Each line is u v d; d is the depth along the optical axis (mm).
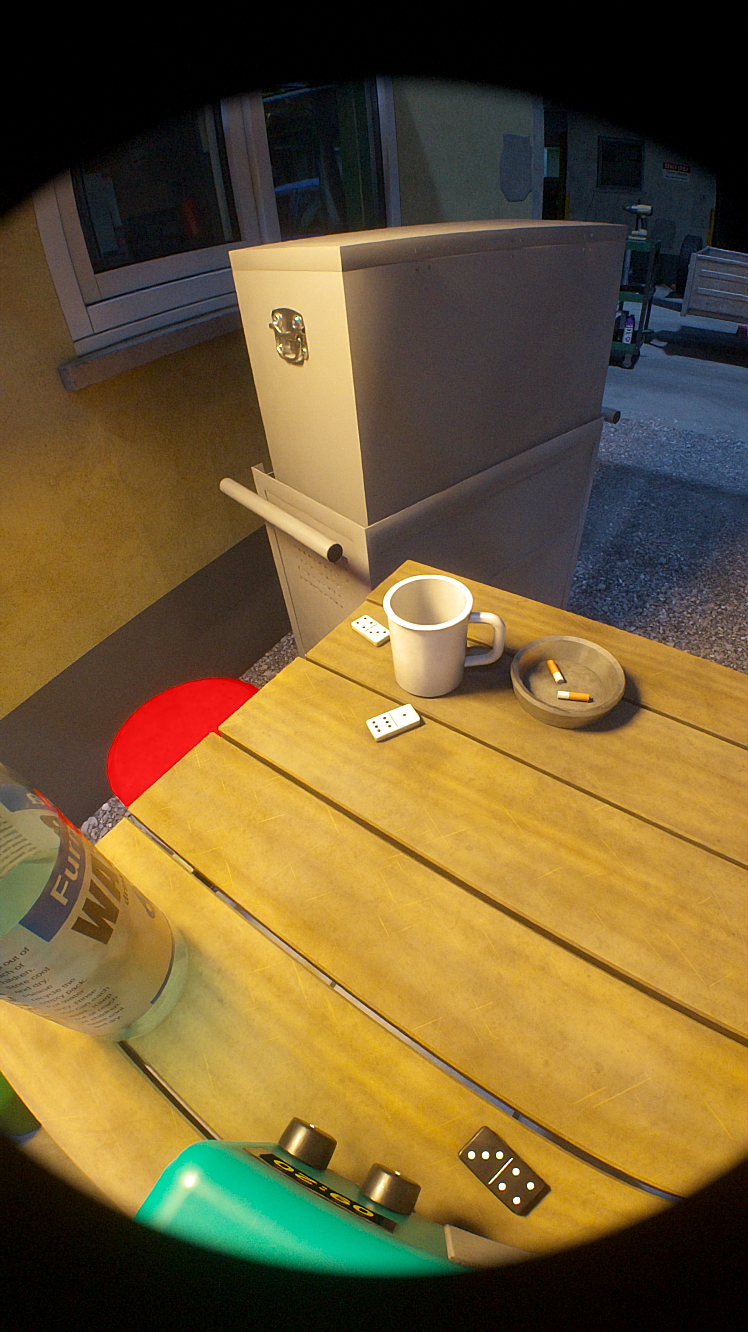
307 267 558
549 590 1240
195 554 1312
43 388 861
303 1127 232
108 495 1054
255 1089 299
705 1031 300
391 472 723
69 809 1231
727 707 485
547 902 371
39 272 766
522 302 710
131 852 421
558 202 8534
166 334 980
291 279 590
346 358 594
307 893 388
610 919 358
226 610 1476
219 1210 149
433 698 520
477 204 1794
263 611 1614
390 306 583
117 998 276
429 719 501
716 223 6716
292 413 746
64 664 1100
